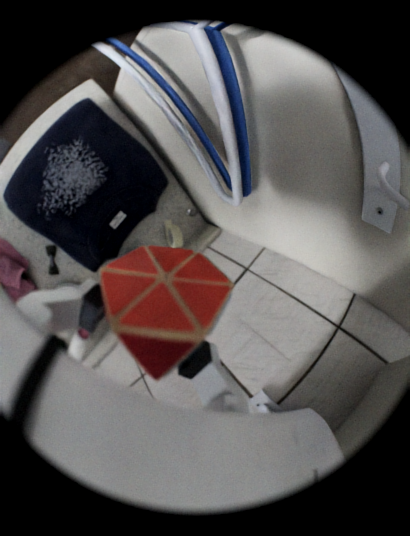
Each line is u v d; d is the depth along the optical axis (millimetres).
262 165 160
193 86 104
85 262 279
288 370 174
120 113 212
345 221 118
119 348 373
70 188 207
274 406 146
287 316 222
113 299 55
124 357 345
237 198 176
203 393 64
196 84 100
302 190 143
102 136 193
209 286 71
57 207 204
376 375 75
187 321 54
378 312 124
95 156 208
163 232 398
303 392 141
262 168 164
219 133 160
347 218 113
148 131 251
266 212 230
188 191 383
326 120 57
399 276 71
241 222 317
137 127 257
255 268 308
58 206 204
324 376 137
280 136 108
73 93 113
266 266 296
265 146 133
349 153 63
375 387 58
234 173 143
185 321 54
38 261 245
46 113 103
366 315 139
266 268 294
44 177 163
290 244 240
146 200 298
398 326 82
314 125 70
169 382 253
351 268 149
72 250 256
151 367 51
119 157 235
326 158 88
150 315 53
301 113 69
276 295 253
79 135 166
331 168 92
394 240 65
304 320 203
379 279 106
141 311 54
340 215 120
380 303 117
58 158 165
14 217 171
